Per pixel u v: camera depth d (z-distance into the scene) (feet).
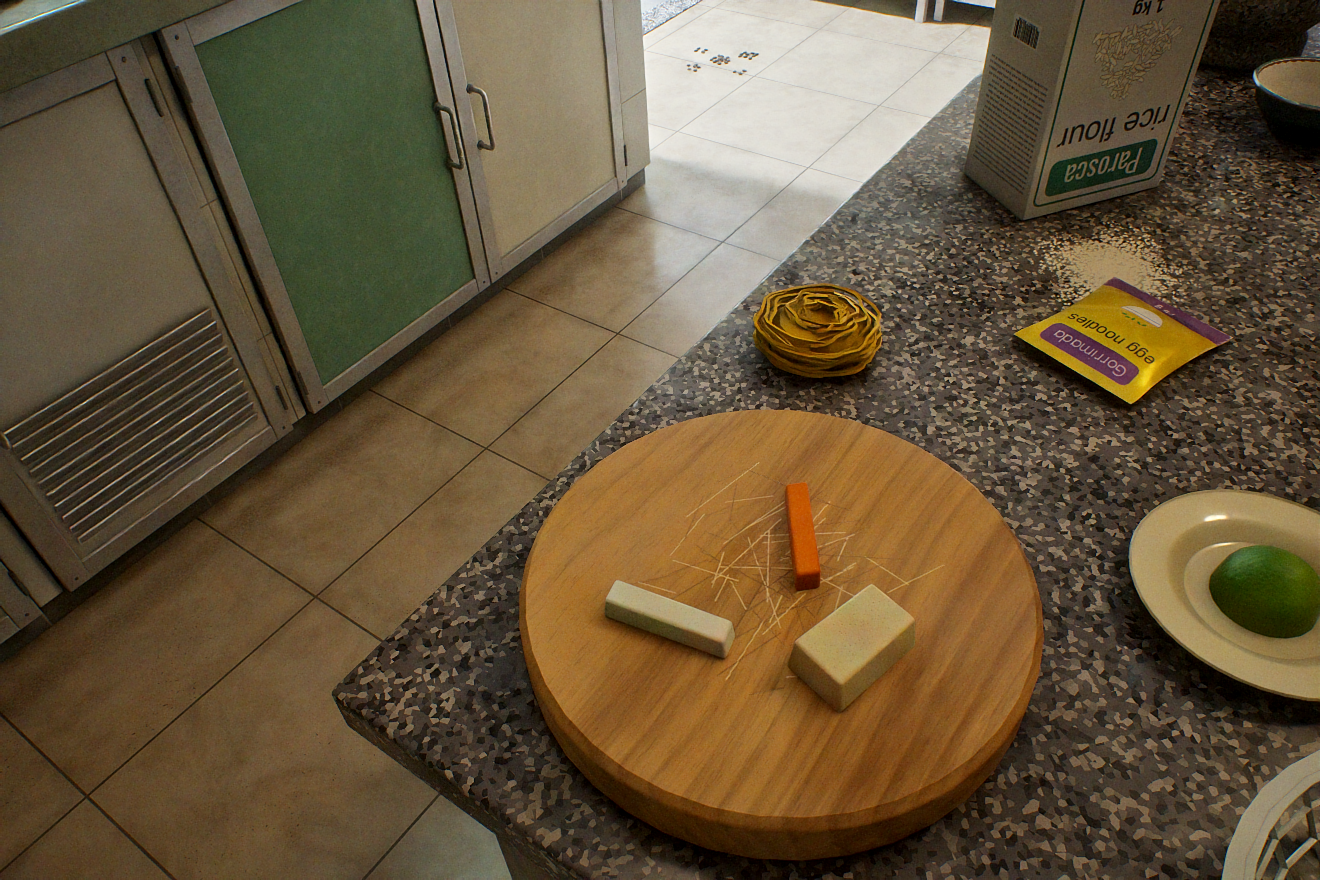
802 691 1.337
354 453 5.834
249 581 5.162
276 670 4.749
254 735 4.498
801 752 1.272
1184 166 2.505
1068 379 1.938
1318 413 1.832
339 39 4.983
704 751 1.280
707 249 7.228
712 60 9.670
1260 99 2.543
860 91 8.998
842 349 1.950
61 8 3.810
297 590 5.102
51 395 4.443
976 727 1.284
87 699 4.686
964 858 1.273
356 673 1.527
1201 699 1.419
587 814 1.342
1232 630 1.482
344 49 5.029
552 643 1.415
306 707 4.591
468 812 1.439
